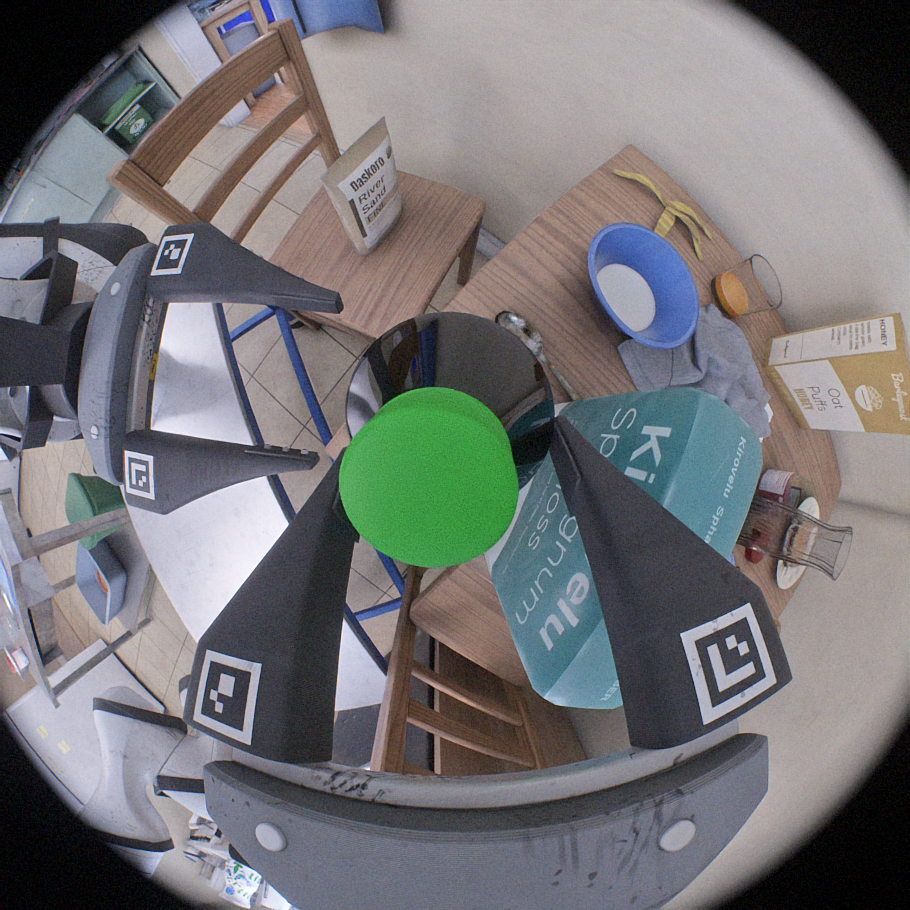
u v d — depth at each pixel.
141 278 0.073
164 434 0.095
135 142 0.600
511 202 0.688
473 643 0.657
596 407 0.184
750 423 0.327
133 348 0.082
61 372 0.054
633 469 0.123
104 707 0.115
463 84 0.361
